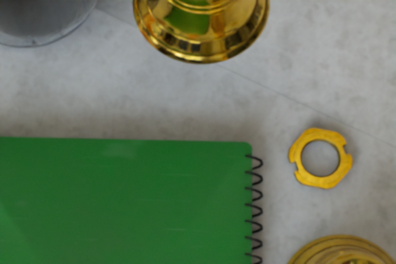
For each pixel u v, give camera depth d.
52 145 0.506
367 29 0.530
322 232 0.507
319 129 0.514
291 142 0.517
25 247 0.495
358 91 0.523
